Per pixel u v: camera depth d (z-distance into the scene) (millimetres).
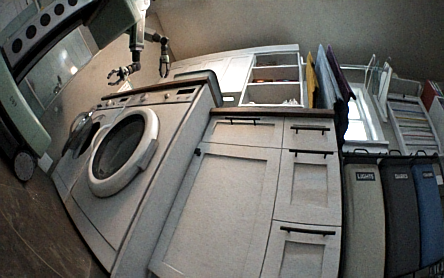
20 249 111
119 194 620
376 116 1173
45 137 485
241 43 2191
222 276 458
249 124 861
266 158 693
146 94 1092
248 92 1665
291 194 567
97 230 532
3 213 114
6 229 97
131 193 605
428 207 297
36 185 513
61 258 255
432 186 326
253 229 535
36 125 425
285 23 1784
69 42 1576
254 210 578
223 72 1870
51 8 411
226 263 484
